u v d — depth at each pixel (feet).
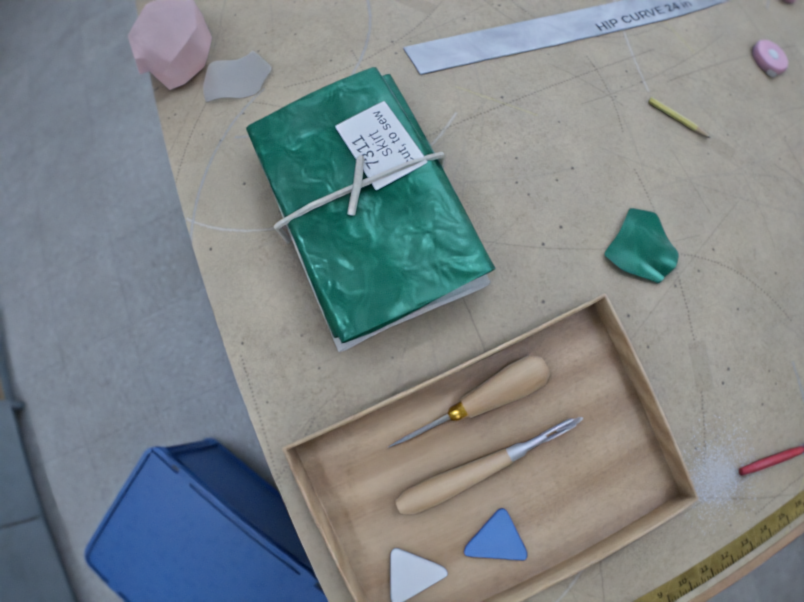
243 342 1.350
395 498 1.247
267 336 1.348
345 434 1.282
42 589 3.456
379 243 1.225
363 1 1.535
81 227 4.705
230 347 1.349
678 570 1.168
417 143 1.265
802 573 3.650
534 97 1.430
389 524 1.236
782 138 1.367
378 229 1.236
